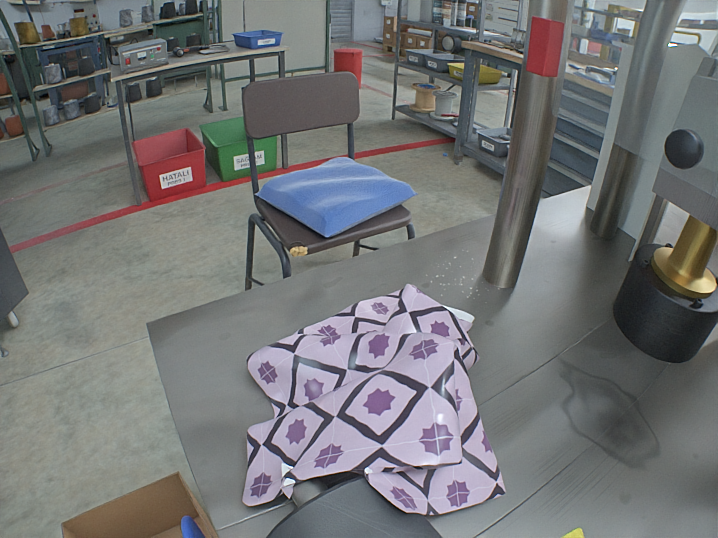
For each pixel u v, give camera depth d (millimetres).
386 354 297
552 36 290
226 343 398
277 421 288
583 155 1911
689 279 359
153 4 3988
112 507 760
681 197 346
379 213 1295
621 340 408
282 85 1237
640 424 321
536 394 357
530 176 395
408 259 515
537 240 560
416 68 3044
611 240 571
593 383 364
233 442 314
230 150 2386
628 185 522
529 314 441
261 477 267
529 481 289
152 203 2285
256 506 273
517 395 357
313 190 1233
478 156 2576
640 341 393
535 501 274
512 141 393
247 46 2166
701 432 308
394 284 476
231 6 3186
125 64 1881
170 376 362
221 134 2754
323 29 3737
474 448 263
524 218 422
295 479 234
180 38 4516
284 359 330
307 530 186
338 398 272
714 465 282
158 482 812
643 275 381
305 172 1327
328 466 230
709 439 301
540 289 476
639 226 567
